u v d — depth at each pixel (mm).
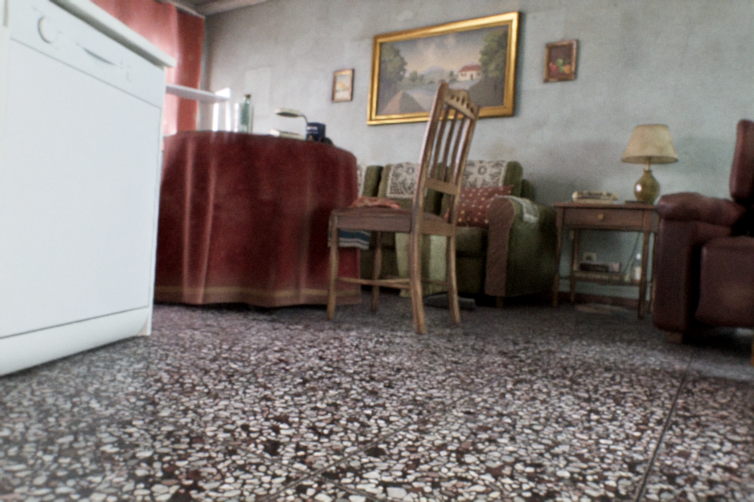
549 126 3774
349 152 2578
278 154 2278
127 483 730
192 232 2299
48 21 1153
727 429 1136
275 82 5140
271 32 5184
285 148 2288
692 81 3323
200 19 5540
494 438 993
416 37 4329
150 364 1350
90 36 1306
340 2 4760
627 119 3511
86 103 1308
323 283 2455
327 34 4826
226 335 1776
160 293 2363
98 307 1407
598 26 3620
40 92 1160
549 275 3581
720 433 1107
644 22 3473
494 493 773
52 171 1211
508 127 3929
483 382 1391
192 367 1348
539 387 1378
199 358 1445
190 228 2302
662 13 3420
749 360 1950
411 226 2058
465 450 926
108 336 1487
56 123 1213
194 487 732
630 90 3507
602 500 773
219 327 1909
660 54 3420
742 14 3197
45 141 1184
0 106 1042
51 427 906
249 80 5322
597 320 2804
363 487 765
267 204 2280
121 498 690
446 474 825
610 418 1159
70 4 1220
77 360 1342
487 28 4022
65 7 1240
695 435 1084
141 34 4998
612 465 903
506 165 3579
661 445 1014
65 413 975
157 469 778
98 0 4694
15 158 1105
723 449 1014
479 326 2333
